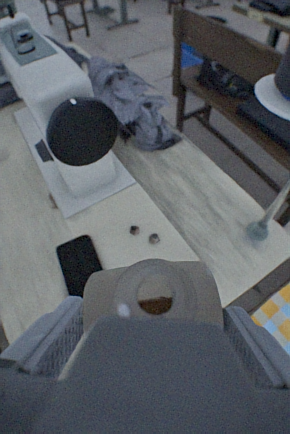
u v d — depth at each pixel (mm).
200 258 447
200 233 474
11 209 522
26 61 343
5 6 2177
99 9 3078
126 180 547
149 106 583
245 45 845
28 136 644
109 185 541
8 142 641
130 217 499
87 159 349
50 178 560
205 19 939
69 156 327
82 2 2421
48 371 72
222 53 965
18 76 328
